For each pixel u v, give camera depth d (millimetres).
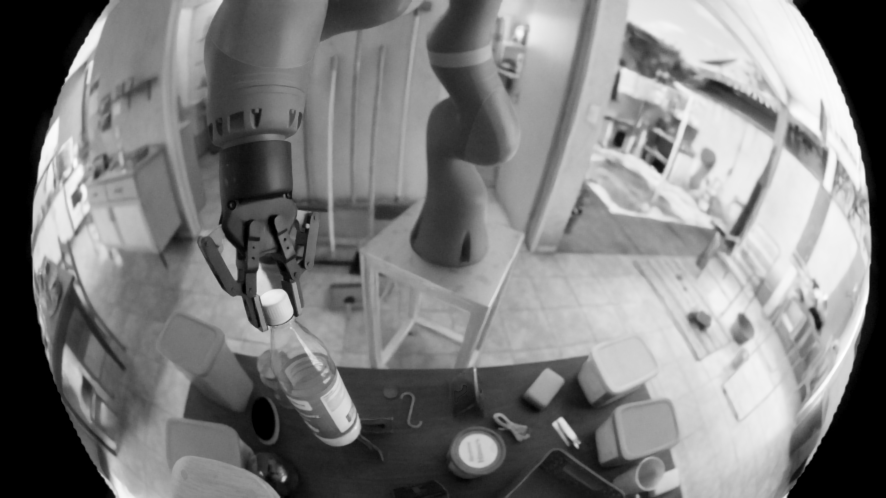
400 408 551
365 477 417
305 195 1813
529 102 2209
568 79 1652
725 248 3183
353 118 1503
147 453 503
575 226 2783
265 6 148
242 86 172
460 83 557
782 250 2342
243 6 137
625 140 5422
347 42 1275
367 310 1015
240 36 151
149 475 388
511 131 644
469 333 848
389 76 1439
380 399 559
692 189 4560
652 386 1438
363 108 1532
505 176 2758
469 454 415
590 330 1782
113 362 757
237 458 297
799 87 743
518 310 1856
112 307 1039
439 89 1519
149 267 1476
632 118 5987
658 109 5249
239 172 199
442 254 844
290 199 264
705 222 3754
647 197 3805
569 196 2065
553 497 405
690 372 1508
